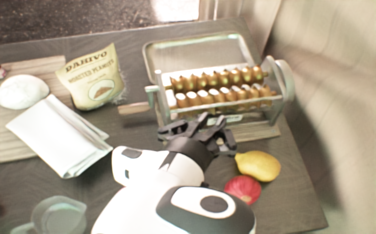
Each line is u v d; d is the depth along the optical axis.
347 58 0.940
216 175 0.957
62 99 1.033
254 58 1.132
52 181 0.944
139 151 0.598
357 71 0.897
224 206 0.475
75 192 0.932
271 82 0.931
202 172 0.588
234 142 0.665
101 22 2.218
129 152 0.598
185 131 0.679
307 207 0.922
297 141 1.238
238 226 0.459
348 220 0.969
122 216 0.475
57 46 1.143
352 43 0.885
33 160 0.969
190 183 0.555
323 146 1.070
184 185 0.511
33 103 1.008
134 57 1.128
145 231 0.462
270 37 1.268
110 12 2.255
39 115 0.970
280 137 1.010
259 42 1.331
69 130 0.921
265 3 1.189
